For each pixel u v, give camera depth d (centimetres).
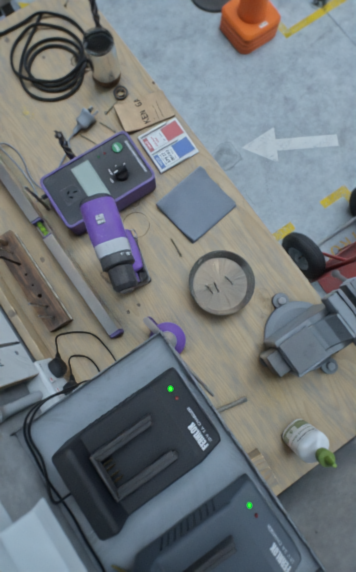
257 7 163.8
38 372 57.9
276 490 67.4
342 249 166.3
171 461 40.3
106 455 40.5
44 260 74.3
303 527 59.4
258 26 171.5
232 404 68.7
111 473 41.6
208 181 76.1
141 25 184.6
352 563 47.8
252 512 41.8
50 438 47.2
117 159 71.4
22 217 75.7
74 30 82.4
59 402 47.8
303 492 67.6
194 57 181.7
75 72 79.8
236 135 175.2
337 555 50.4
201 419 44.1
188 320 72.2
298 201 169.9
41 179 70.5
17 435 47.2
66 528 44.7
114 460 41.8
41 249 74.6
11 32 82.4
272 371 65.6
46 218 75.6
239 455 46.7
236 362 71.0
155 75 180.3
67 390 56.7
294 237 145.1
